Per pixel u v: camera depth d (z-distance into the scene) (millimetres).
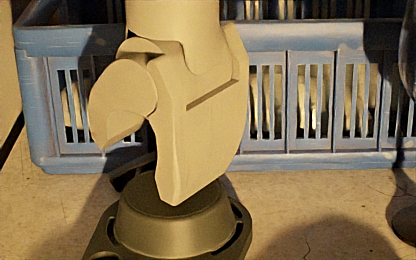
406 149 694
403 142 695
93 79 668
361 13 933
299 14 983
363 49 647
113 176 680
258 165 710
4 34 818
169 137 522
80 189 698
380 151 692
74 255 607
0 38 803
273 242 614
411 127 688
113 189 696
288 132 686
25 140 789
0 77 803
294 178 703
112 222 648
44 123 691
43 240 627
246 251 601
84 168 717
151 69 505
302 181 697
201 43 514
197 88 527
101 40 651
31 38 651
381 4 913
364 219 638
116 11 989
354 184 689
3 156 809
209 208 585
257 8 982
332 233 622
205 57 522
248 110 685
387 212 646
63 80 819
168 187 557
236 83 554
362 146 698
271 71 667
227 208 604
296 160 699
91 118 586
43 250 614
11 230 641
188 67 515
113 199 681
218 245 592
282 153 697
